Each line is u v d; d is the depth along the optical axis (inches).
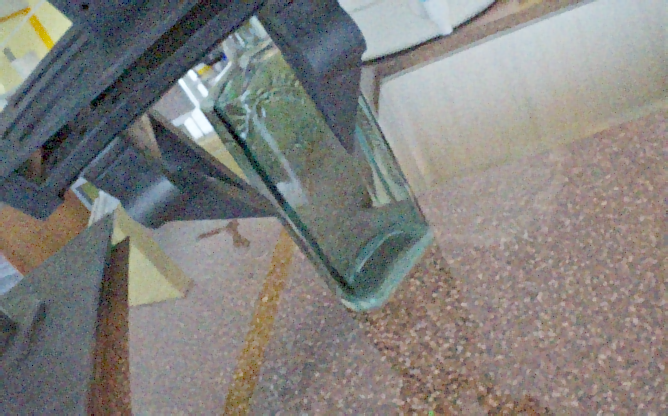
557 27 19.00
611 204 7.75
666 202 6.91
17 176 4.30
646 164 7.93
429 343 7.64
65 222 84.72
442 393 6.62
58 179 4.61
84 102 3.79
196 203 5.94
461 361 6.95
